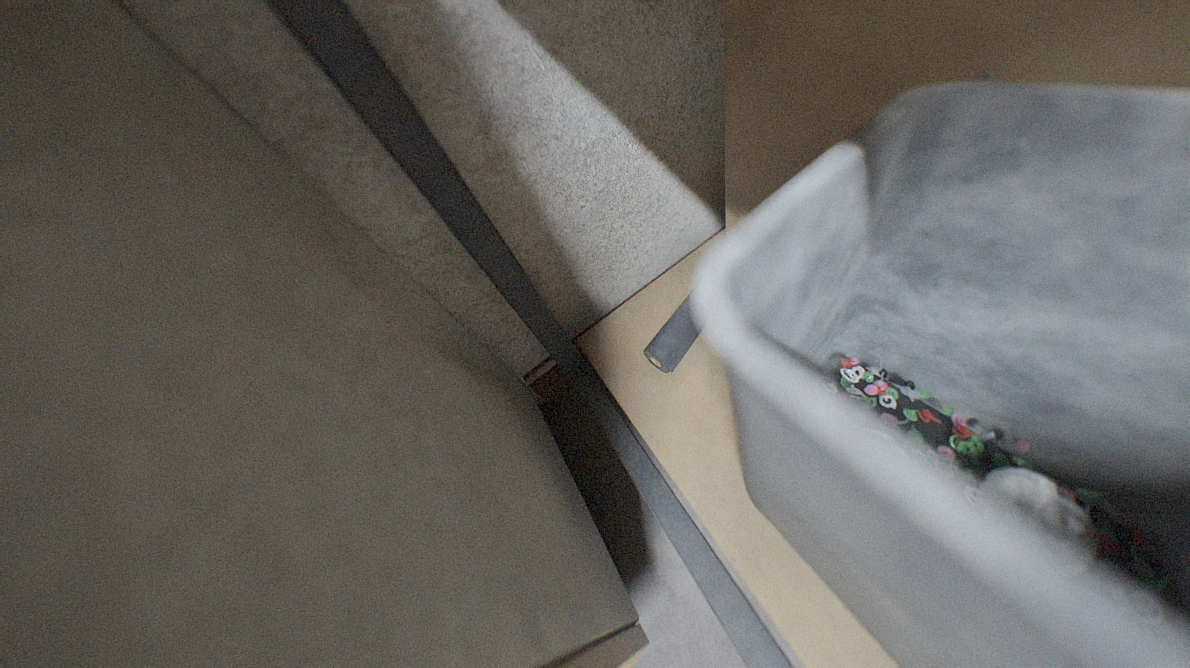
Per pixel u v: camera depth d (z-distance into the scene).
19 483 0.061
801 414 0.082
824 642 0.252
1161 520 0.244
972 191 0.230
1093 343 0.223
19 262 0.079
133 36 0.173
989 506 0.063
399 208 0.318
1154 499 0.242
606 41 0.374
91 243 0.096
